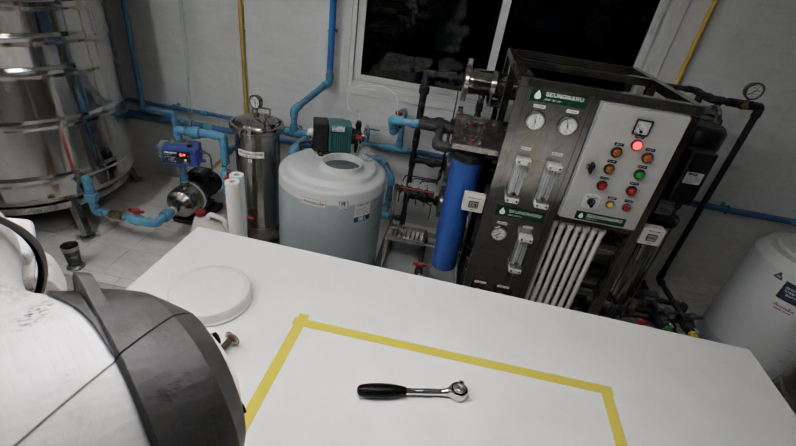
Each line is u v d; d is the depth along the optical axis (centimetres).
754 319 183.4
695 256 250.9
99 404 14.6
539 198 159.9
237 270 120.5
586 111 141.5
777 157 215.9
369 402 94.2
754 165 219.8
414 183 259.0
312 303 118.4
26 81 176.6
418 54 222.8
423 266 213.1
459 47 217.6
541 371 107.9
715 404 105.8
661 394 106.4
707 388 110.0
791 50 192.4
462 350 110.6
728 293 196.7
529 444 90.4
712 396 107.9
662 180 148.2
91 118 202.7
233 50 237.2
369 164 199.3
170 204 227.8
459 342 112.8
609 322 127.3
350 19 217.8
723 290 202.1
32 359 14.8
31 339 15.4
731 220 236.3
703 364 117.2
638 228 158.6
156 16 235.1
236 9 225.8
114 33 244.3
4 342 15.1
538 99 142.2
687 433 97.6
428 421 92.0
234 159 272.8
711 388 110.1
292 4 219.7
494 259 177.1
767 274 178.0
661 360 116.5
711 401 106.5
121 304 17.9
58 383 14.4
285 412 89.6
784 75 197.7
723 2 187.9
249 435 84.5
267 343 104.5
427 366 104.7
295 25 224.6
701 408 104.2
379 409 93.0
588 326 124.6
